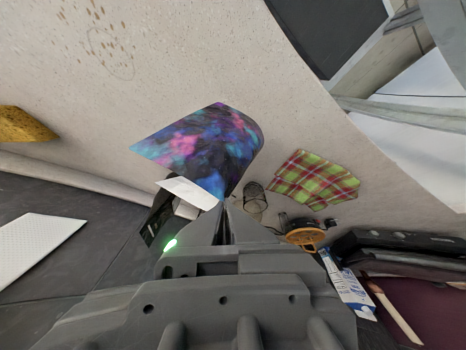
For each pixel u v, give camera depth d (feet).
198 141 0.522
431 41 2.873
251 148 0.666
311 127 1.025
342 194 1.499
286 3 1.966
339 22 2.082
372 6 2.032
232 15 0.678
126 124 1.062
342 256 2.396
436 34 0.797
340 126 1.018
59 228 1.153
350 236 2.070
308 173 1.342
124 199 1.507
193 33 0.718
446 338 2.569
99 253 1.181
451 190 1.818
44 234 1.108
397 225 1.954
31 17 0.763
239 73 0.811
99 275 1.116
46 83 0.928
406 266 1.899
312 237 1.943
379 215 1.817
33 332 0.922
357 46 2.235
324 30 2.115
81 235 1.196
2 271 0.974
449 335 2.561
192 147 0.492
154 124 1.049
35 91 0.966
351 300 2.182
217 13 0.677
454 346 2.527
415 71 2.712
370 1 2.009
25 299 0.961
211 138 0.552
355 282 2.303
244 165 0.577
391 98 2.757
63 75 0.889
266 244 0.171
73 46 0.800
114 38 0.759
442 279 2.045
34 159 1.334
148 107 0.966
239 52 0.753
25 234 1.080
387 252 1.896
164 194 1.126
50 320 0.954
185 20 0.695
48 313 0.962
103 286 1.095
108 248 1.222
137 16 0.704
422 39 2.844
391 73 3.102
